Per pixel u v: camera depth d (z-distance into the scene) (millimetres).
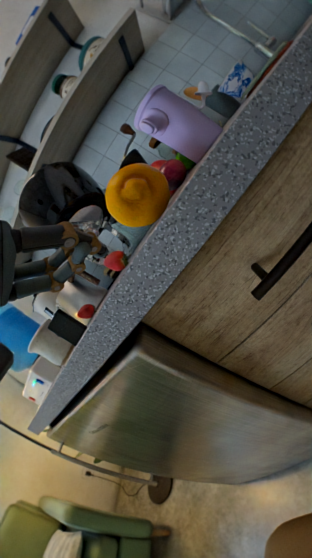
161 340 244
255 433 287
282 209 172
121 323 196
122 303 186
